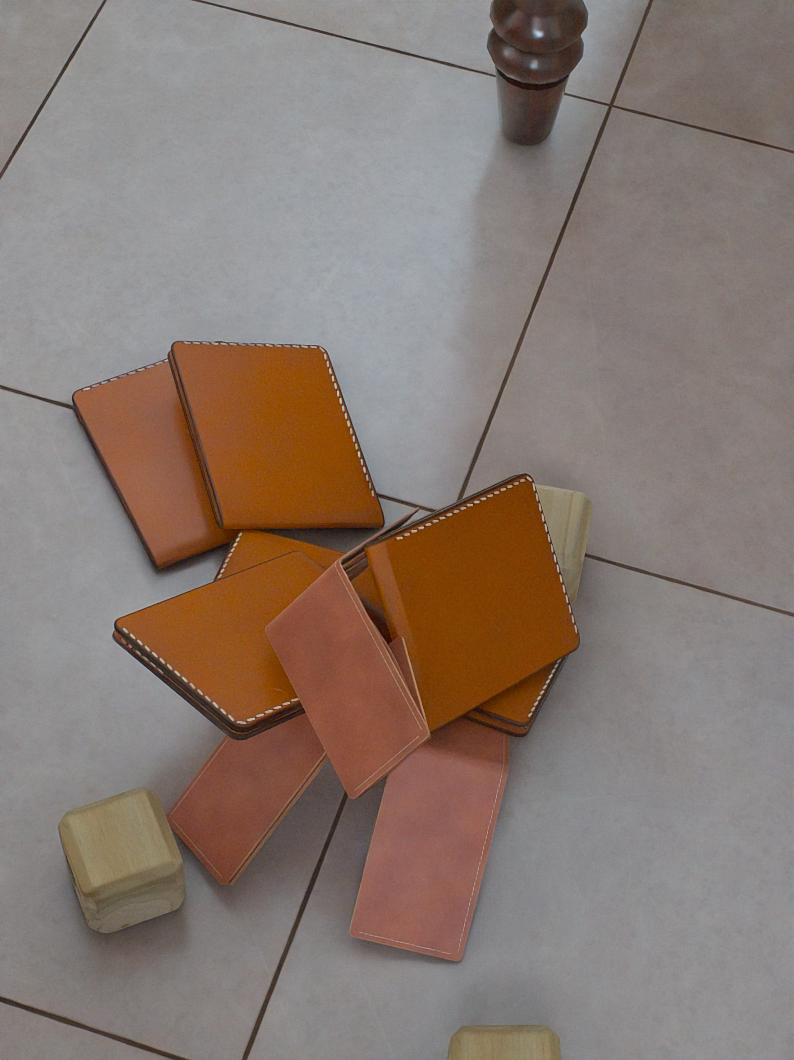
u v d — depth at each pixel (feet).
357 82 4.089
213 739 3.285
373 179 3.949
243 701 2.984
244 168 3.955
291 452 3.509
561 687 3.356
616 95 4.091
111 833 3.028
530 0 3.706
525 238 3.880
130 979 3.064
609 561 3.492
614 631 3.417
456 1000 3.061
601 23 4.201
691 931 3.132
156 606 3.130
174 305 3.766
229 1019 3.035
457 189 3.942
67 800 3.219
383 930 3.077
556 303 3.796
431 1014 3.049
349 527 3.475
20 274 3.794
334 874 3.165
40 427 3.607
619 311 3.790
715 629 3.425
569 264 3.848
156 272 3.807
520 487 3.265
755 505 3.564
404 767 3.072
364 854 3.185
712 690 3.362
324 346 3.725
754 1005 3.071
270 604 3.188
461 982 3.077
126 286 3.787
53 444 3.588
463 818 3.078
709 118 4.065
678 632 3.420
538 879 3.171
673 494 3.571
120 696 3.322
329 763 3.268
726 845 3.212
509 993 3.070
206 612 3.141
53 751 3.265
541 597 3.269
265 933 3.110
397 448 3.606
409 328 3.753
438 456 3.600
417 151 3.993
